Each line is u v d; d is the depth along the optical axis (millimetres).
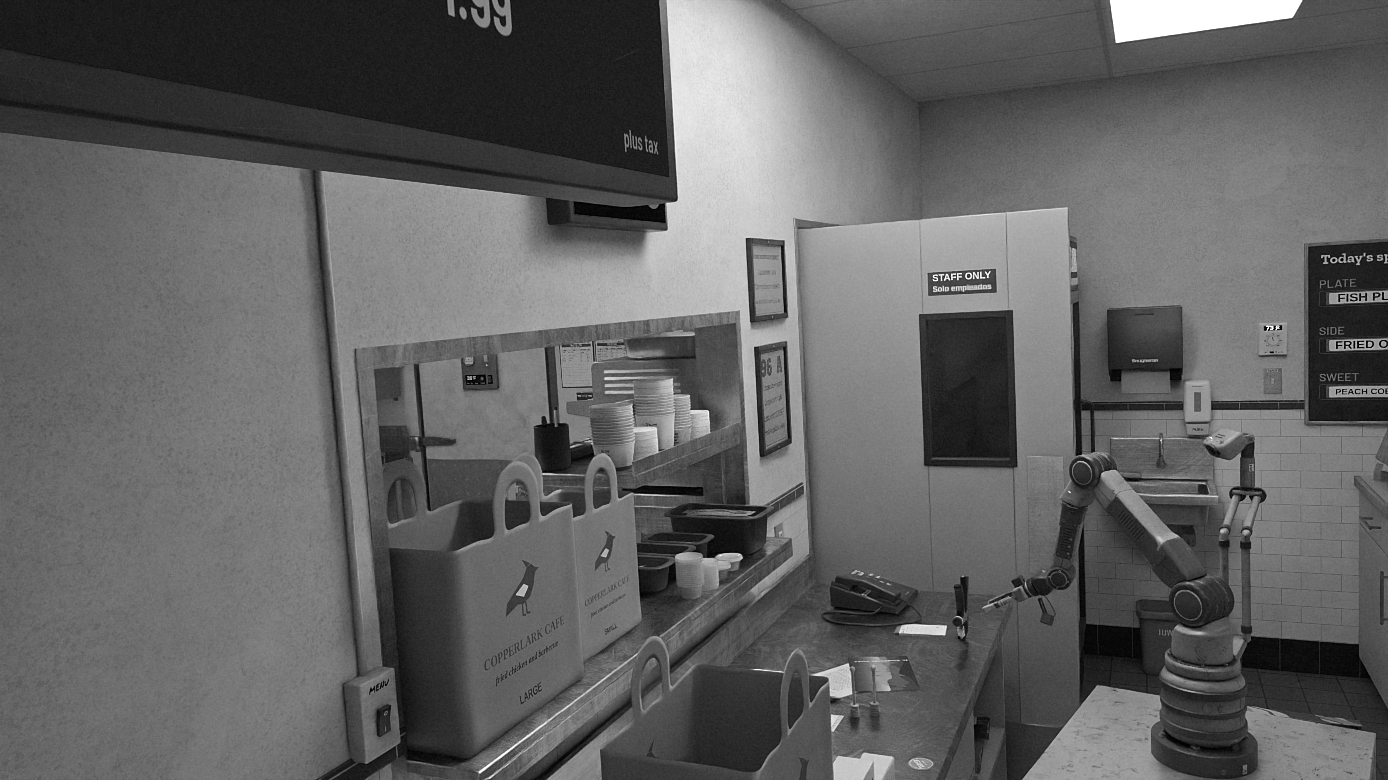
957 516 3092
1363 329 4286
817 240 3178
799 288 3199
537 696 1647
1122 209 4626
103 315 1071
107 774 1067
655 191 1068
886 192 4307
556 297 1892
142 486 1109
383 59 687
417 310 1531
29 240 1001
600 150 959
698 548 2451
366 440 1425
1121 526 2253
